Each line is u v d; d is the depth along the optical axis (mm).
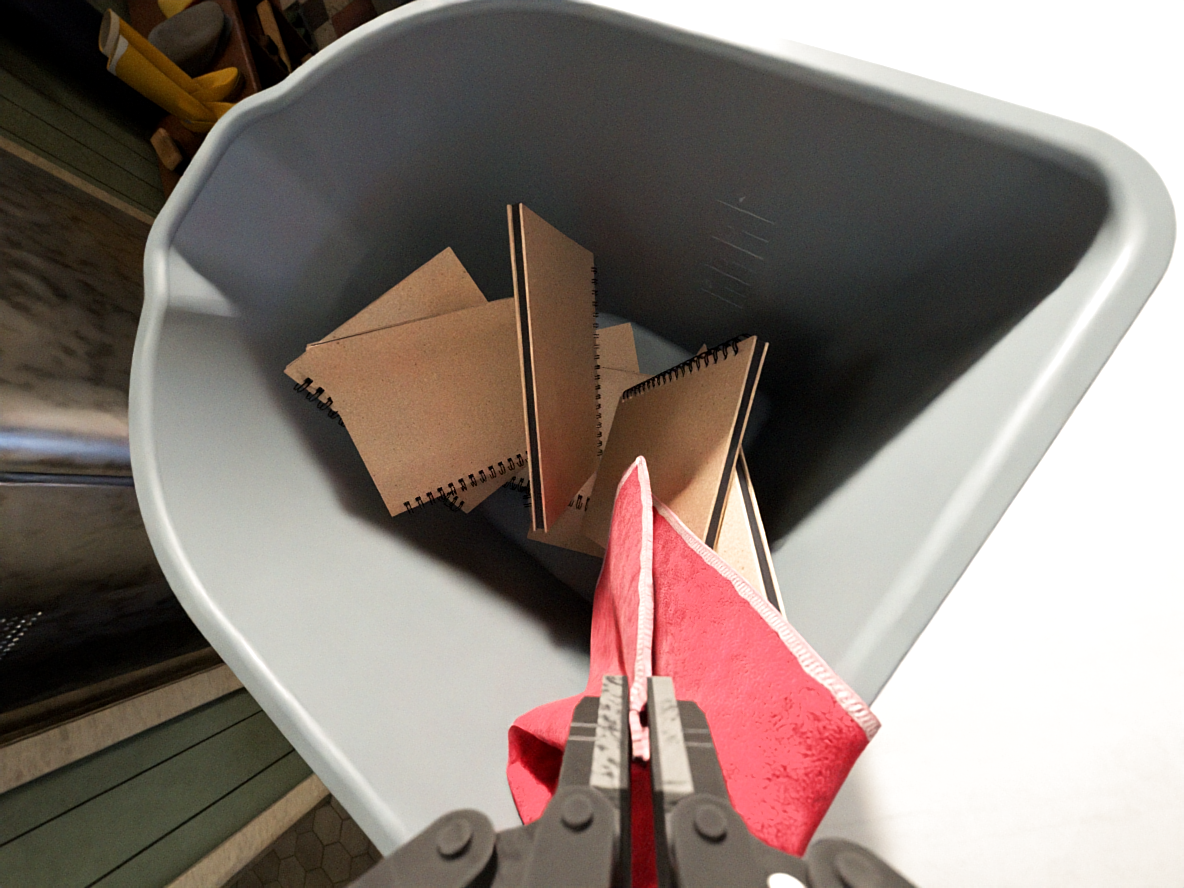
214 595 157
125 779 537
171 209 188
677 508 197
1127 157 99
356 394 236
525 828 64
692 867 53
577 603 350
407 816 127
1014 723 289
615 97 172
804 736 98
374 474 262
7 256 453
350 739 138
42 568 481
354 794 127
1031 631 293
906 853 294
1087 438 300
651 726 82
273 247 222
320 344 215
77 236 570
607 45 153
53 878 451
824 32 391
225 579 165
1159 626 276
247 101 184
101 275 551
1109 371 302
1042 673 289
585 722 89
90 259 556
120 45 775
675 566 178
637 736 91
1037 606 294
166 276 187
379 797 128
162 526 163
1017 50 346
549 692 222
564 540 359
